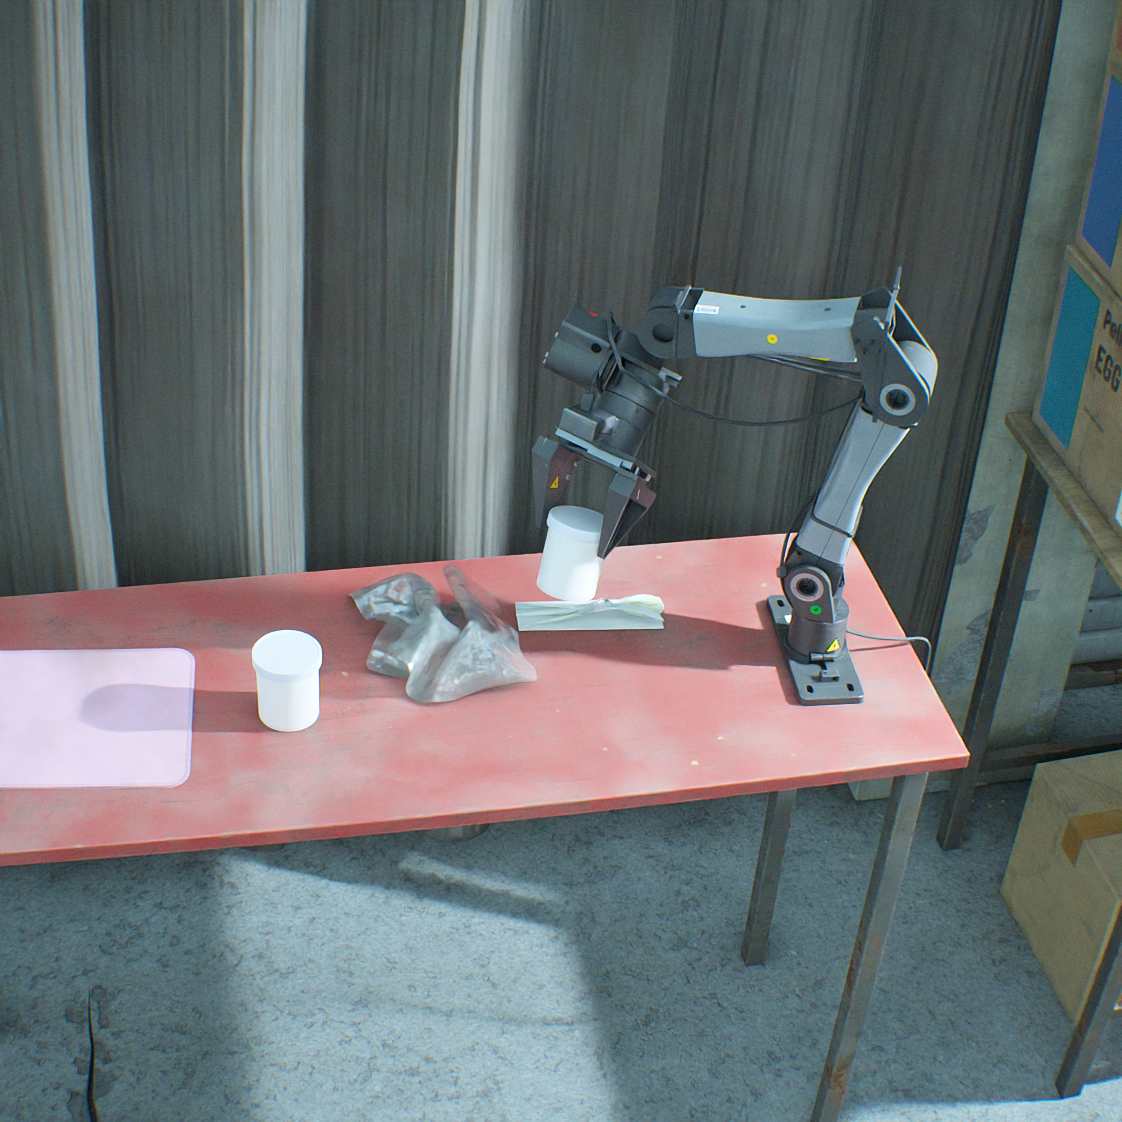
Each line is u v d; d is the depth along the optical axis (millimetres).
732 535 2665
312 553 2598
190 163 2163
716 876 2999
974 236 2449
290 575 2324
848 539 2134
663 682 2204
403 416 2459
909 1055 2720
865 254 2504
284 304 2327
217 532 2461
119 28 2096
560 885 2966
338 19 2164
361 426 2491
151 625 2233
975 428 2681
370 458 2517
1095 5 2370
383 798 2029
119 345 2348
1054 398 2551
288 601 2284
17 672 2146
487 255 2309
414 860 2991
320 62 2190
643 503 2117
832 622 2184
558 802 2040
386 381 2444
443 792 2041
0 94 2065
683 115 2307
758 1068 2693
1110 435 2409
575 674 2207
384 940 2854
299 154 2244
